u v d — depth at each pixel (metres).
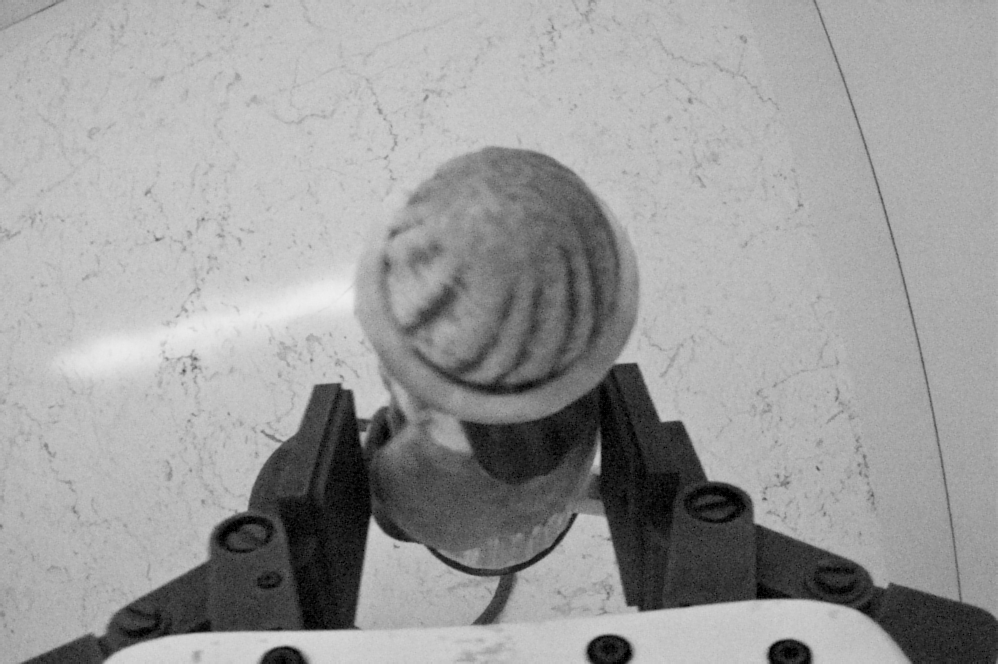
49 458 0.560
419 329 0.089
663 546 0.117
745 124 0.563
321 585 0.121
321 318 0.561
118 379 0.563
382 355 0.093
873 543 0.533
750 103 0.564
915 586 0.529
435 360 0.090
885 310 0.548
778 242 0.555
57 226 0.577
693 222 0.558
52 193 0.580
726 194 0.559
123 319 0.567
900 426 0.540
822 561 0.108
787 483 0.540
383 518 0.176
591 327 0.092
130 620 0.100
